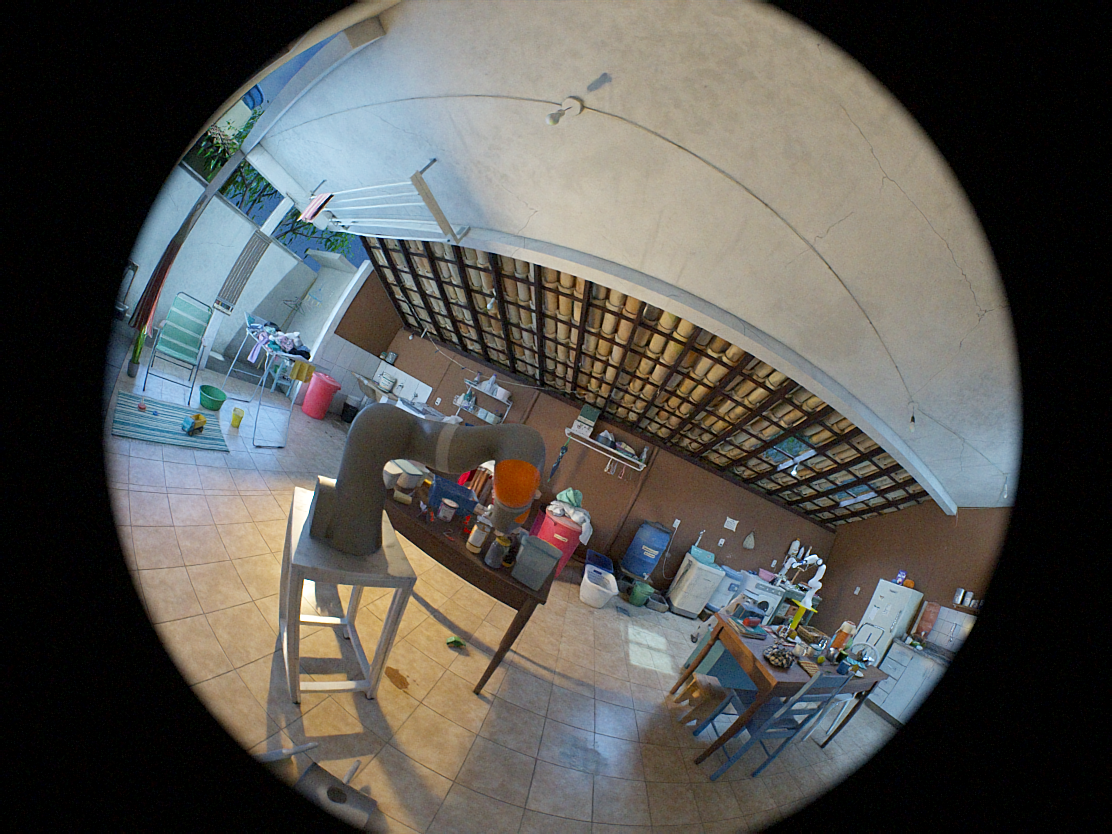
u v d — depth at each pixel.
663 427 3.812
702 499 3.631
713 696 0.998
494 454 0.722
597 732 0.850
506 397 3.952
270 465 1.526
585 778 0.520
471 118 0.893
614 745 0.763
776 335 1.513
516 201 1.518
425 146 1.141
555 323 3.094
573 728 0.854
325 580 0.459
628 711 1.064
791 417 2.309
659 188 1.025
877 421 1.333
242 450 1.333
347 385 4.006
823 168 0.451
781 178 0.622
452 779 0.366
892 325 0.740
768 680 0.719
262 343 1.549
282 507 1.273
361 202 1.951
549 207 1.479
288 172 1.389
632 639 2.017
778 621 3.026
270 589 0.694
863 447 1.896
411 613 1.270
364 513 0.621
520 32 0.368
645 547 3.173
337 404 3.926
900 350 0.791
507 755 0.581
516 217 1.686
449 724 0.649
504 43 0.427
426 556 1.992
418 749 0.448
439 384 4.353
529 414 4.107
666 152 0.811
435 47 0.414
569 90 0.648
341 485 0.596
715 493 3.622
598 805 0.358
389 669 0.789
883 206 0.367
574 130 0.866
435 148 1.154
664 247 1.404
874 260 0.589
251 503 1.036
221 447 1.106
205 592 0.337
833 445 2.060
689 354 2.459
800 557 3.138
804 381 1.562
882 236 0.469
